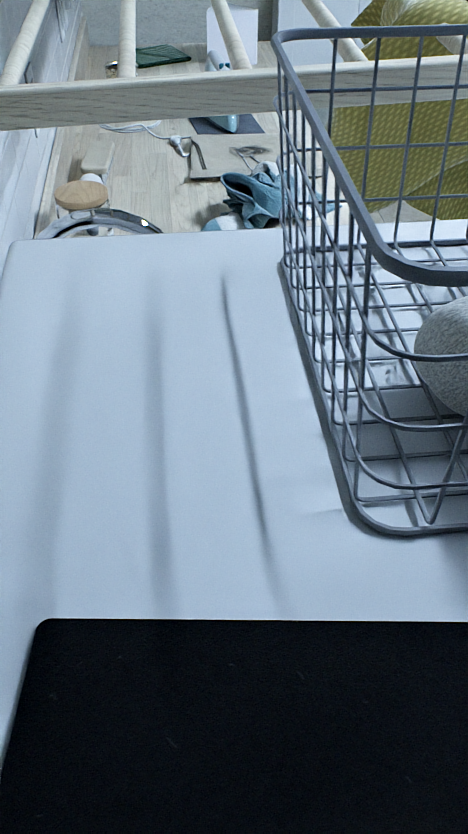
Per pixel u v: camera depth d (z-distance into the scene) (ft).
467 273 0.779
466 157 2.432
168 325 1.562
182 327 1.557
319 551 1.113
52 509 1.175
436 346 1.243
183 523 1.154
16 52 2.148
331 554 1.109
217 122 6.180
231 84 1.857
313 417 1.342
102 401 1.375
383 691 0.936
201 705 0.922
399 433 1.310
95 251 1.800
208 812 0.828
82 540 1.128
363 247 1.802
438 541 1.127
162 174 5.522
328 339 1.525
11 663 0.973
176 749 0.881
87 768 0.864
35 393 1.392
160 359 1.473
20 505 1.181
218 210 5.076
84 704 0.923
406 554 1.109
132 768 0.864
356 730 0.898
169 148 5.898
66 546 1.119
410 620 1.023
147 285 1.683
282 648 0.982
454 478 1.227
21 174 3.956
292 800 0.837
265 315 1.591
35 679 0.948
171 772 0.860
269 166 4.999
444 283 0.785
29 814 0.826
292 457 1.264
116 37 8.269
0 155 3.469
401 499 1.180
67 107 1.854
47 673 0.954
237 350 1.496
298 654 0.975
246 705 0.922
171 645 0.985
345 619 1.024
